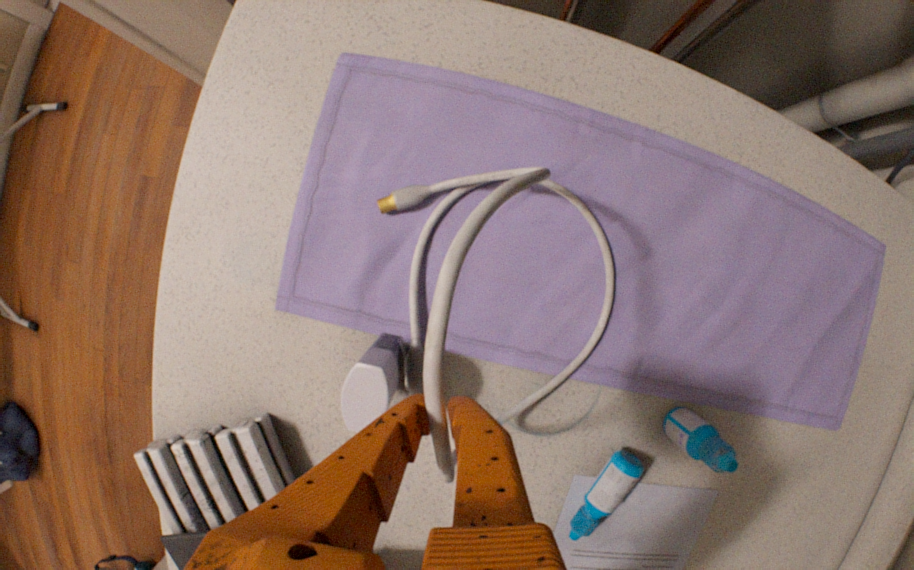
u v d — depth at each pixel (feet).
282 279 0.813
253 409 0.848
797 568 1.077
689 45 1.316
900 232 0.941
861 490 1.061
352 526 0.252
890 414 1.029
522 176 0.463
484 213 0.396
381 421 0.339
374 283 0.834
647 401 0.924
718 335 0.916
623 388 0.910
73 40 2.845
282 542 0.171
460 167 0.817
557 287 0.867
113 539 3.782
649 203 0.860
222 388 0.835
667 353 0.910
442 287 0.358
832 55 1.280
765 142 0.866
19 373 3.346
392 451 0.320
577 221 0.852
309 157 0.785
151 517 3.790
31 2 2.189
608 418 0.921
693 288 0.895
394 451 0.325
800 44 1.324
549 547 0.173
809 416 0.980
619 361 0.900
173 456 0.803
